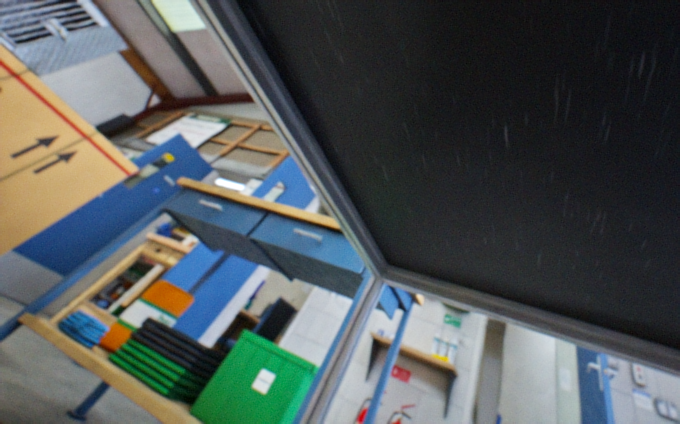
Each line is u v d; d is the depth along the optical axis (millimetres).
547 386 3956
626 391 2223
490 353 6133
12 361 1519
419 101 442
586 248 530
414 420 2200
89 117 5955
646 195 412
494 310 757
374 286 849
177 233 5785
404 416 2221
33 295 3133
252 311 4149
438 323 2716
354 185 666
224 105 6840
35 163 1852
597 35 304
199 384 1059
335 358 714
